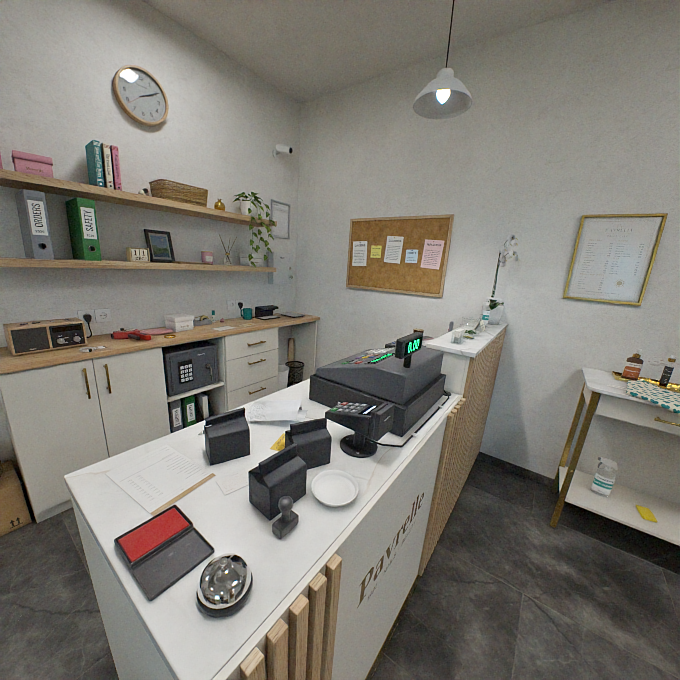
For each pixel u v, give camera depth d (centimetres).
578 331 177.4
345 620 64.8
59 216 155.5
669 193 144.2
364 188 246.7
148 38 169.0
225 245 239.0
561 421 190.5
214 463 72.7
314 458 73.5
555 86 163.2
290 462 62.7
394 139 224.4
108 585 54.6
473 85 187.2
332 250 277.3
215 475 69.3
